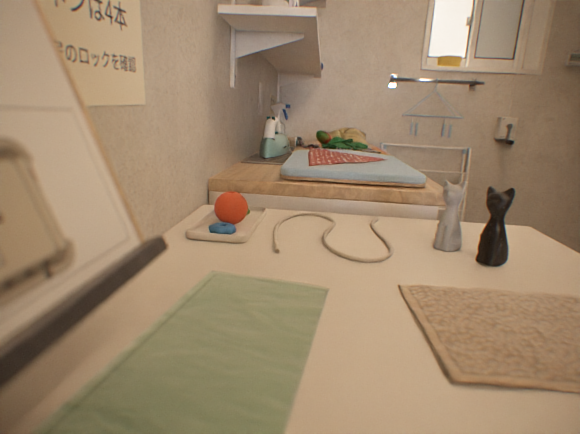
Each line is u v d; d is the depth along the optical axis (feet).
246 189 2.919
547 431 0.881
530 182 7.566
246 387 0.948
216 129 3.088
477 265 1.884
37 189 0.636
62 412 0.842
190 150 2.511
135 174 1.786
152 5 1.841
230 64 3.369
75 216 0.702
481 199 7.718
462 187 2.003
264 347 1.112
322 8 7.122
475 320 1.328
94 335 1.156
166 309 1.326
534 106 7.234
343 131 7.147
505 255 1.894
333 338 1.204
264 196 2.921
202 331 1.175
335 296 1.485
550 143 7.366
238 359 1.051
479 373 1.043
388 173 2.942
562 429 0.889
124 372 0.978
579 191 7.533
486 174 7.595
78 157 0.761
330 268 1.754
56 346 1.095
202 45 2.607
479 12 7.442
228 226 2.102
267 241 2.076
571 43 6.938
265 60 5.275
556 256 2.074
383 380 1.023
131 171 1.746
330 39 7.236
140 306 1.337
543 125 7.300
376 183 2.930
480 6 7.417
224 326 1.209
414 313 1.386
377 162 3.629
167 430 0.809
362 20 7.117
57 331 0.533
